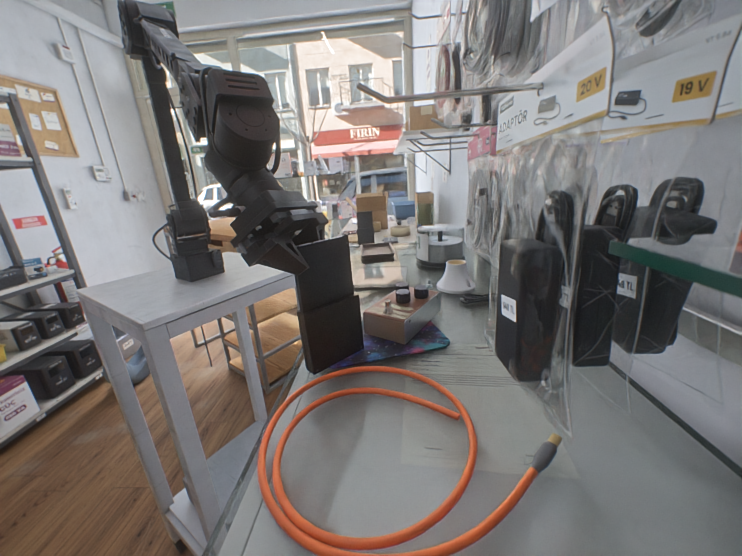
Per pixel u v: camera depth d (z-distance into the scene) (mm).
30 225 2094
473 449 265
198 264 804
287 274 836
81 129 2487
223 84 282
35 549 1139
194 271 798
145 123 3115
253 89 300
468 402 343
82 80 2517
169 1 2701
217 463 1062
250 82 299
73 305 1969
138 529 1180
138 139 3066
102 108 2672
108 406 1885
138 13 539
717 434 294
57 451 1576
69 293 2187
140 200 3040
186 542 937
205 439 1581
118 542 1141
